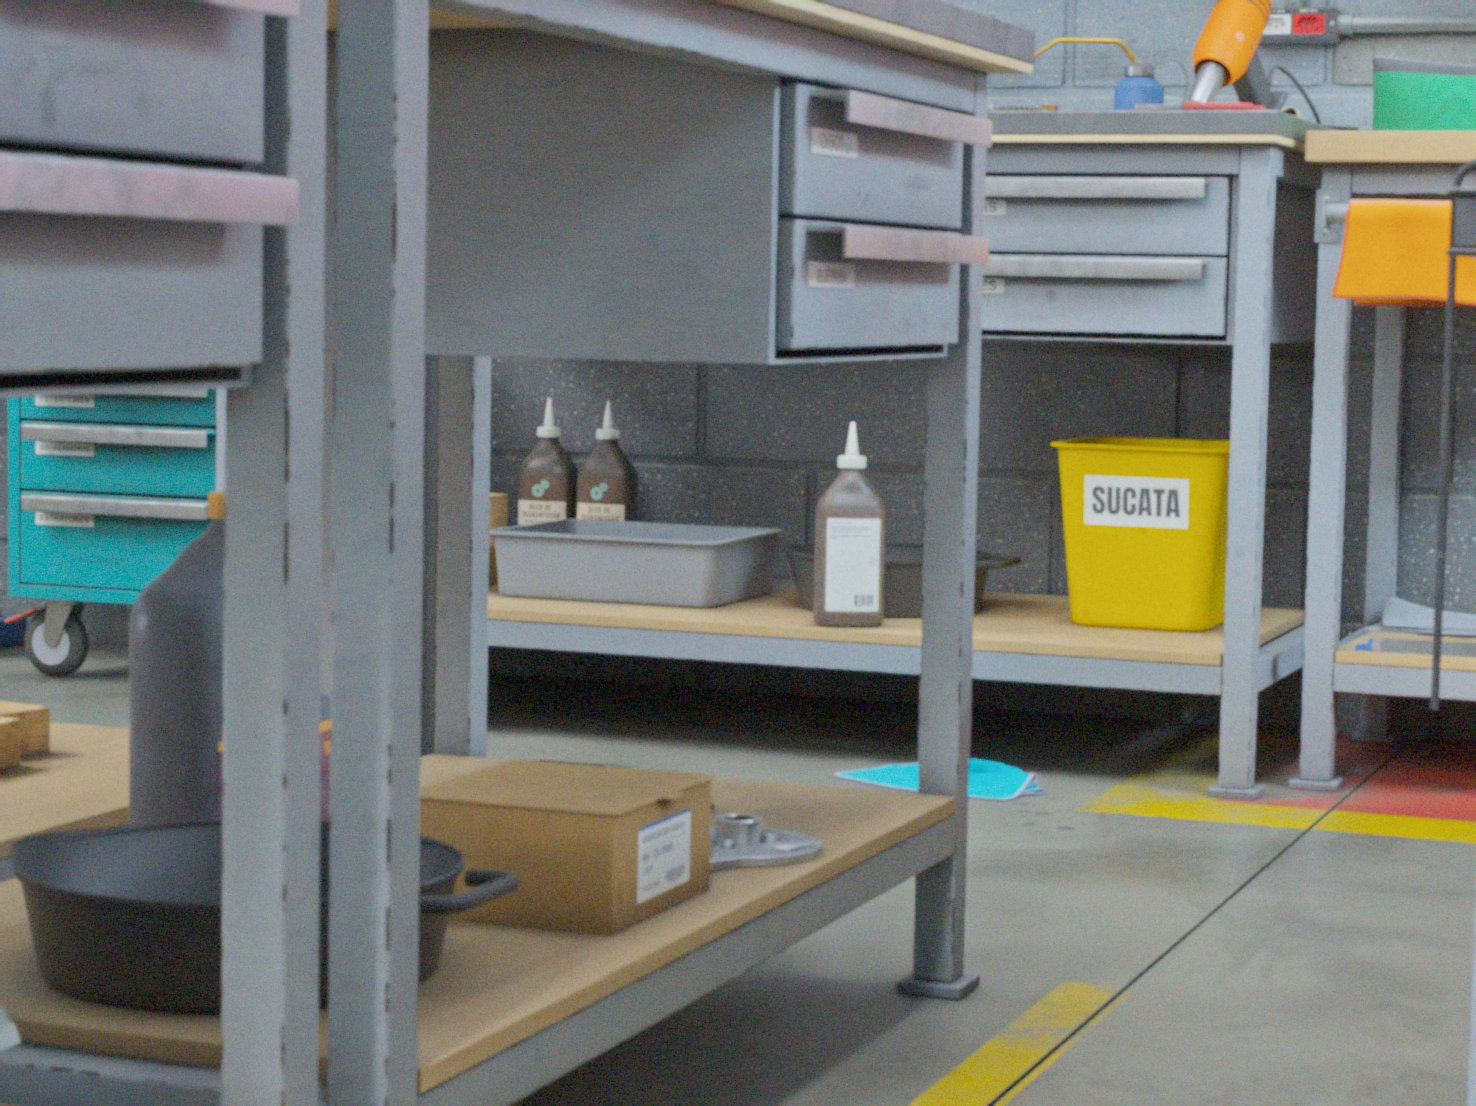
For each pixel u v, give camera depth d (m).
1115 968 2.936
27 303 1.376
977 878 3.377
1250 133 3.846
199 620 2.232
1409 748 4.432
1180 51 4.585
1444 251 3.812
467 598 2.957
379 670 1.719
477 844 2.188
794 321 2.331
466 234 2.409
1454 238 1.976
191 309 1.508
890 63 2.502
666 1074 2.506
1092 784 4.048
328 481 3.004
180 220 1.494
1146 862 3.493
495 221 2.399
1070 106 4.653
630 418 4.962
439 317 2.424
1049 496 4.712
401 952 1.746
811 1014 2.724
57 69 1.389
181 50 1.487
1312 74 4.515
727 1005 2.752
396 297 1.700
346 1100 1.748
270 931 1.620
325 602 3.015
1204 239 3.924
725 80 2.319
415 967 1.764
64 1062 1.835
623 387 4.963
